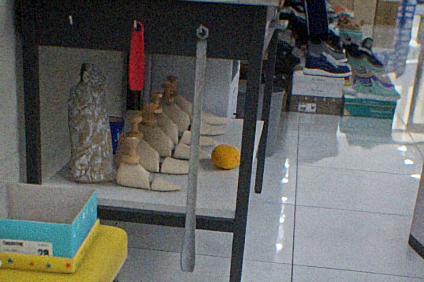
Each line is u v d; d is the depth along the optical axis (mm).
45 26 1693
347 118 4389
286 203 2838
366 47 5431
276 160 3417
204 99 2883
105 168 1981
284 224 2617
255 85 1666
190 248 1800
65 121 2183
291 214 2721
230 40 1642
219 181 2051
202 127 2531
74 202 1582
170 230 2504
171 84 2509
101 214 1854
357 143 3812
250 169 1745
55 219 1602
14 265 1403
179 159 2243
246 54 1648
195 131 1674
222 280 2147
